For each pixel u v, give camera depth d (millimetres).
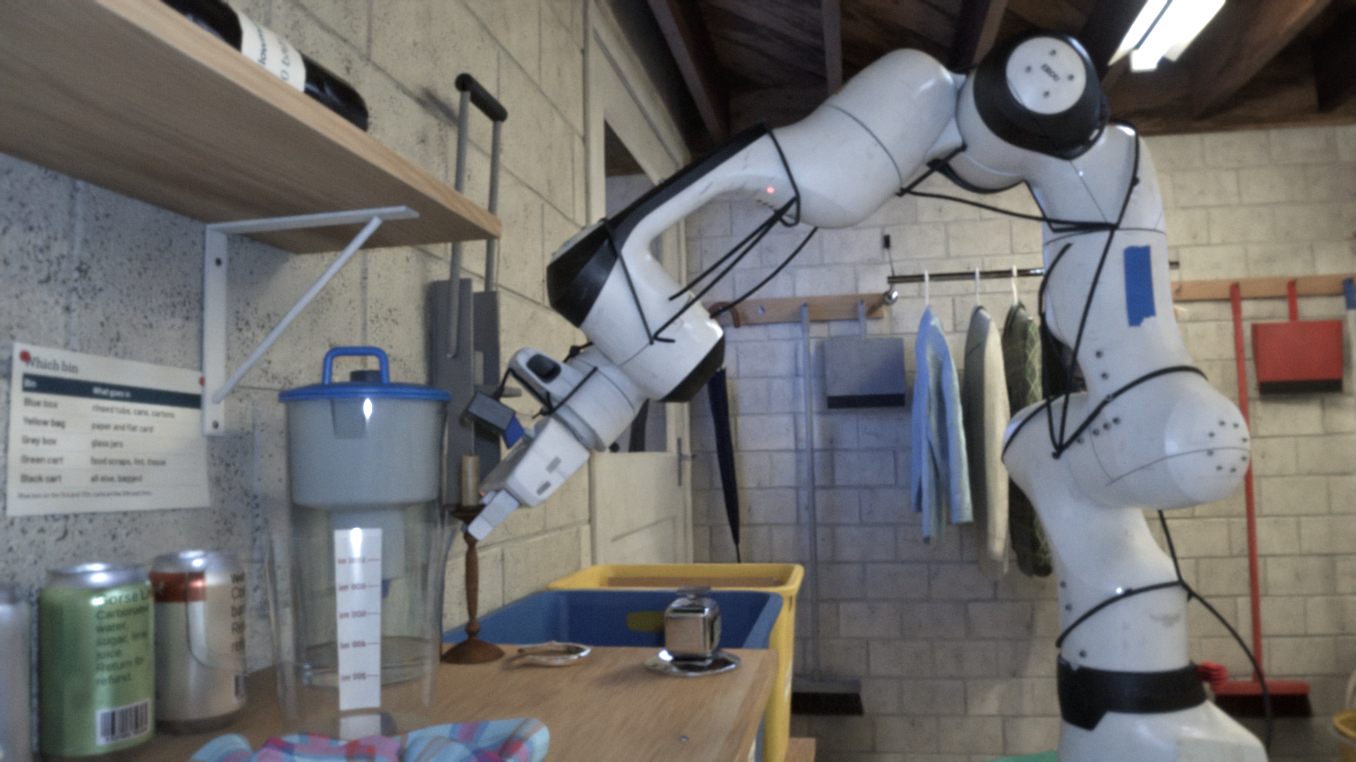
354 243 738
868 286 2927
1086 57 760
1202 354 2723
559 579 1578
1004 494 2263
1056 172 815
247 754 469
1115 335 778
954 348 2862
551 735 603
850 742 2837
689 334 811
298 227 764
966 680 2789
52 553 596
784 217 2995
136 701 546
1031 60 750
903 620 2839
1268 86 2938
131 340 677
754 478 2952
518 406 1487
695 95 2714
